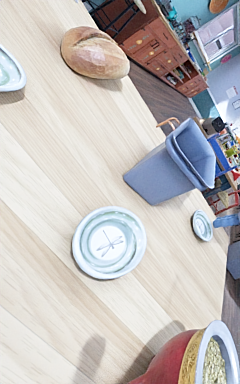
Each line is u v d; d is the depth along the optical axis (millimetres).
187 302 298
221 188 2002
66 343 146
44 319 141
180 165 262
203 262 405
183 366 145
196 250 401
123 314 197
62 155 217
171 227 354
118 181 281
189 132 425
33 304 140
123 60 348
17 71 195
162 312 244
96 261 189
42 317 141
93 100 315
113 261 206
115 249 216
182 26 2776
